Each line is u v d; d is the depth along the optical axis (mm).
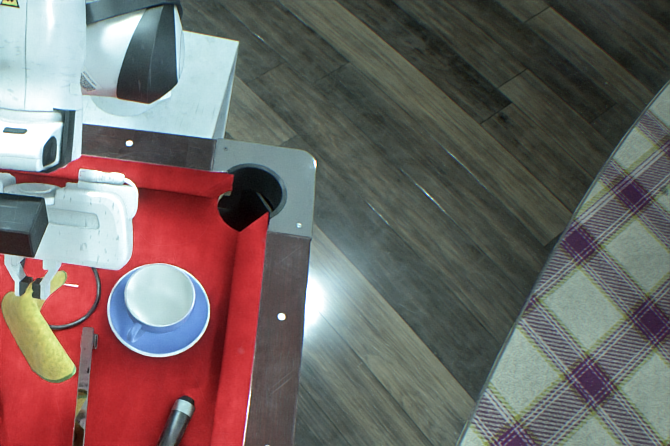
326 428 1702
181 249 1059
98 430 962
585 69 2079
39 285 708
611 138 1966
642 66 2072
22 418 978
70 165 1088
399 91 2086
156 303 1010
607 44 2117
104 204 642
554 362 1704
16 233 582
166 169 1071
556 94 2045
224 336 999
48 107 598
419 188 1944
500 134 1998
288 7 2257
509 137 1991
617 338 1712
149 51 628
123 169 1077
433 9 2217
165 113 1312
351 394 1730
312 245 1899
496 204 1904
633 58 2087
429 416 1689
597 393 1661
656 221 1835
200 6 2285
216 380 975
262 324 960
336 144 2023
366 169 1982
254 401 920
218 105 1311
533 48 2125
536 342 1730
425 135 2014
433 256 1857
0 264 1075
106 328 1019
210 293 1027
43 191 662
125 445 951
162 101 1318
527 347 1727
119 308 1014
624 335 1713
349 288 1841
